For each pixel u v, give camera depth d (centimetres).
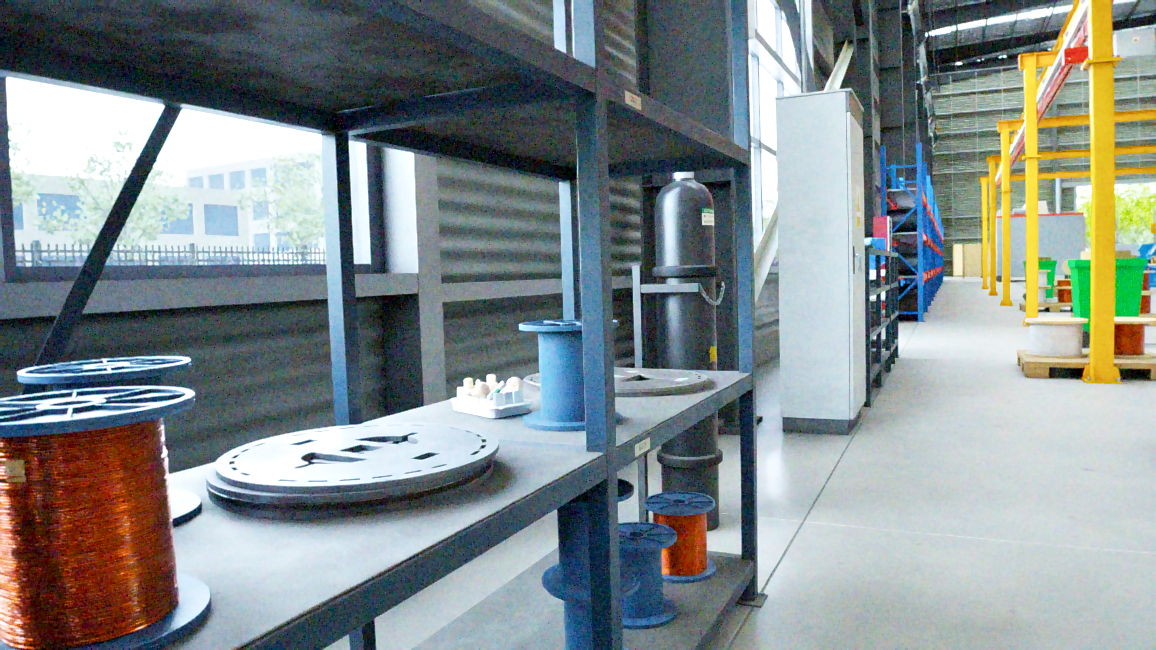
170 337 213.5
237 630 65.0
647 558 185.1
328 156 150.1
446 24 87.7
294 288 229.3
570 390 149.9
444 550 87.5
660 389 184.9
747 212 216.6
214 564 80.9
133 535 62.6
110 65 107.8
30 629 58.8
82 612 59.7
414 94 136.9
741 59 214.0
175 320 212.1
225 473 104.0
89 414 61.8
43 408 62.5
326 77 122.7
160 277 205.9
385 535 89.4
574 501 152.1
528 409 167.3
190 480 116.5
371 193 281.7
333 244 151.2
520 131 176.2
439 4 86.4
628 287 463.1
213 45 103.1
